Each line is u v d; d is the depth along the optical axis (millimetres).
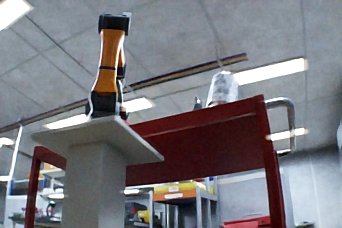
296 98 4642
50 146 597
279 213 482
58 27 3088
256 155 837
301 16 2947
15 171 8774
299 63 3695
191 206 2873
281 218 476
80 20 3023
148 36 3330
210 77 4111
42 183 4376
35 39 3230
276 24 3105
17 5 2632
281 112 5100
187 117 669
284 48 3490
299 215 6428
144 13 2991
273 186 512
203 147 763
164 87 4333
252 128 662
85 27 3132
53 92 4366
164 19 3083
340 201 6055
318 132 6015
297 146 6765
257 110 601
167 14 3014
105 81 688
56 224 2611
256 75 3983
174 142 728
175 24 3158
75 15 2945
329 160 6691
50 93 4389
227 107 634
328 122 5546
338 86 4270
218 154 816
